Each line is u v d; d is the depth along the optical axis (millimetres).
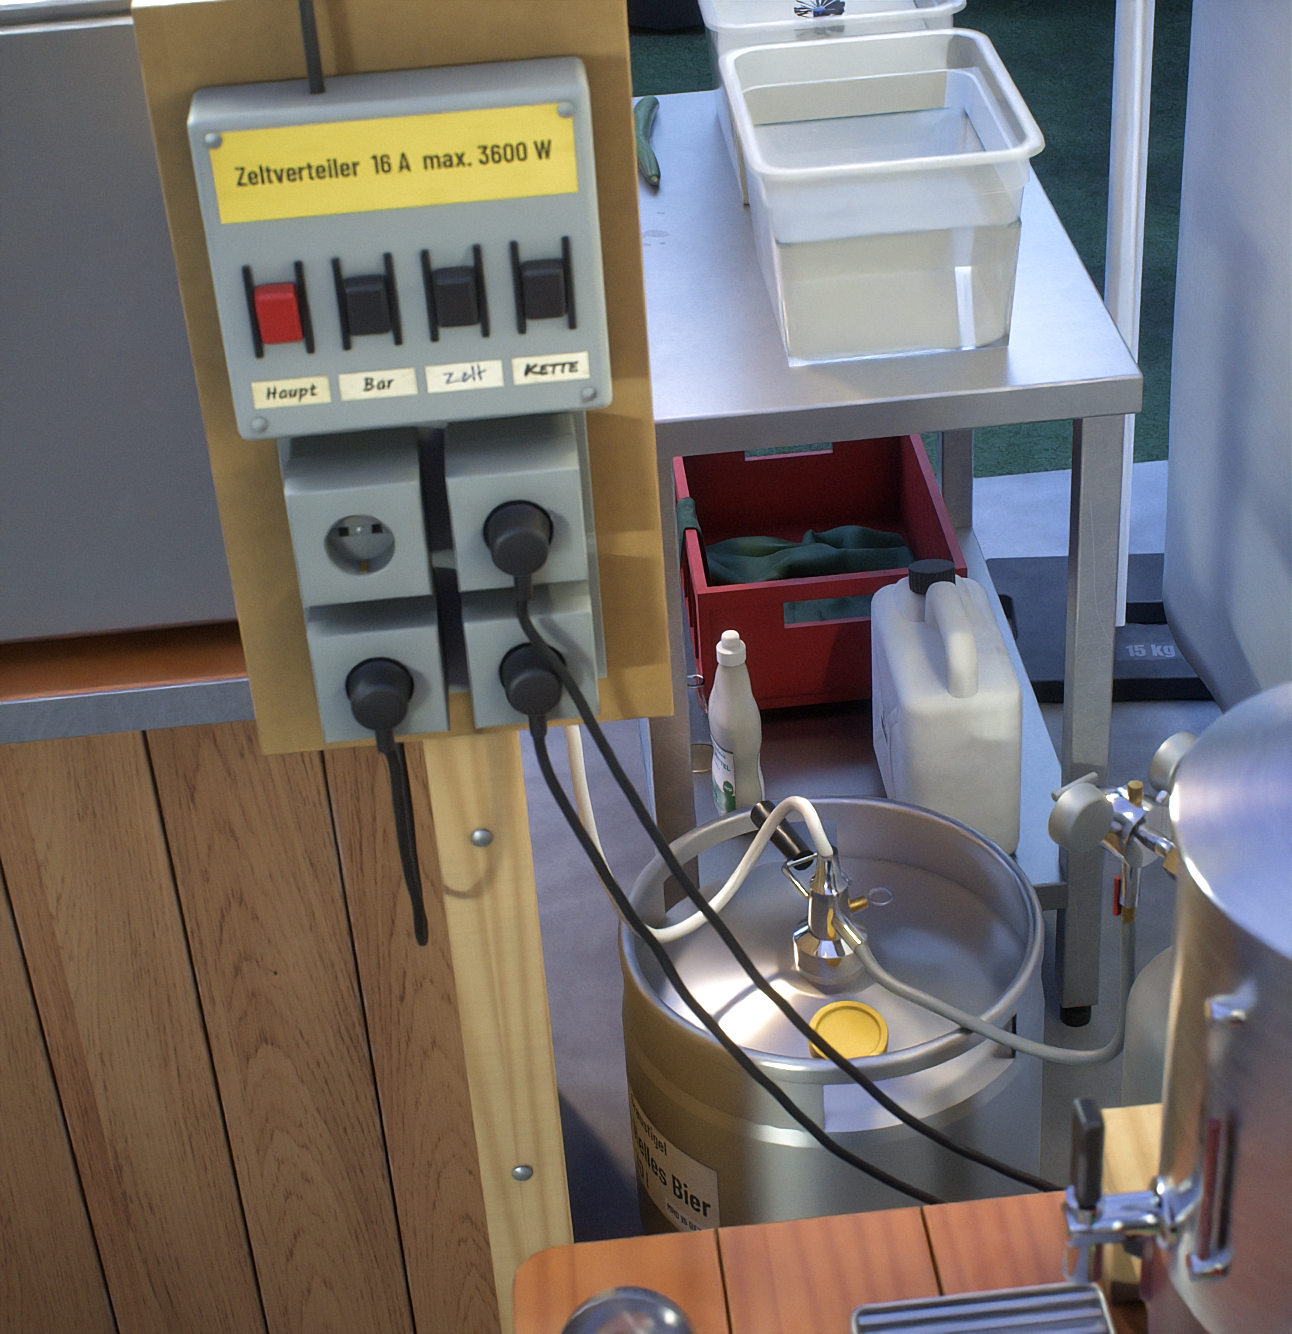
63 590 1657
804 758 2831
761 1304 1430
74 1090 1907
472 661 1496
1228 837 1061
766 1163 2199
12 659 1695
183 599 1669
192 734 1745
